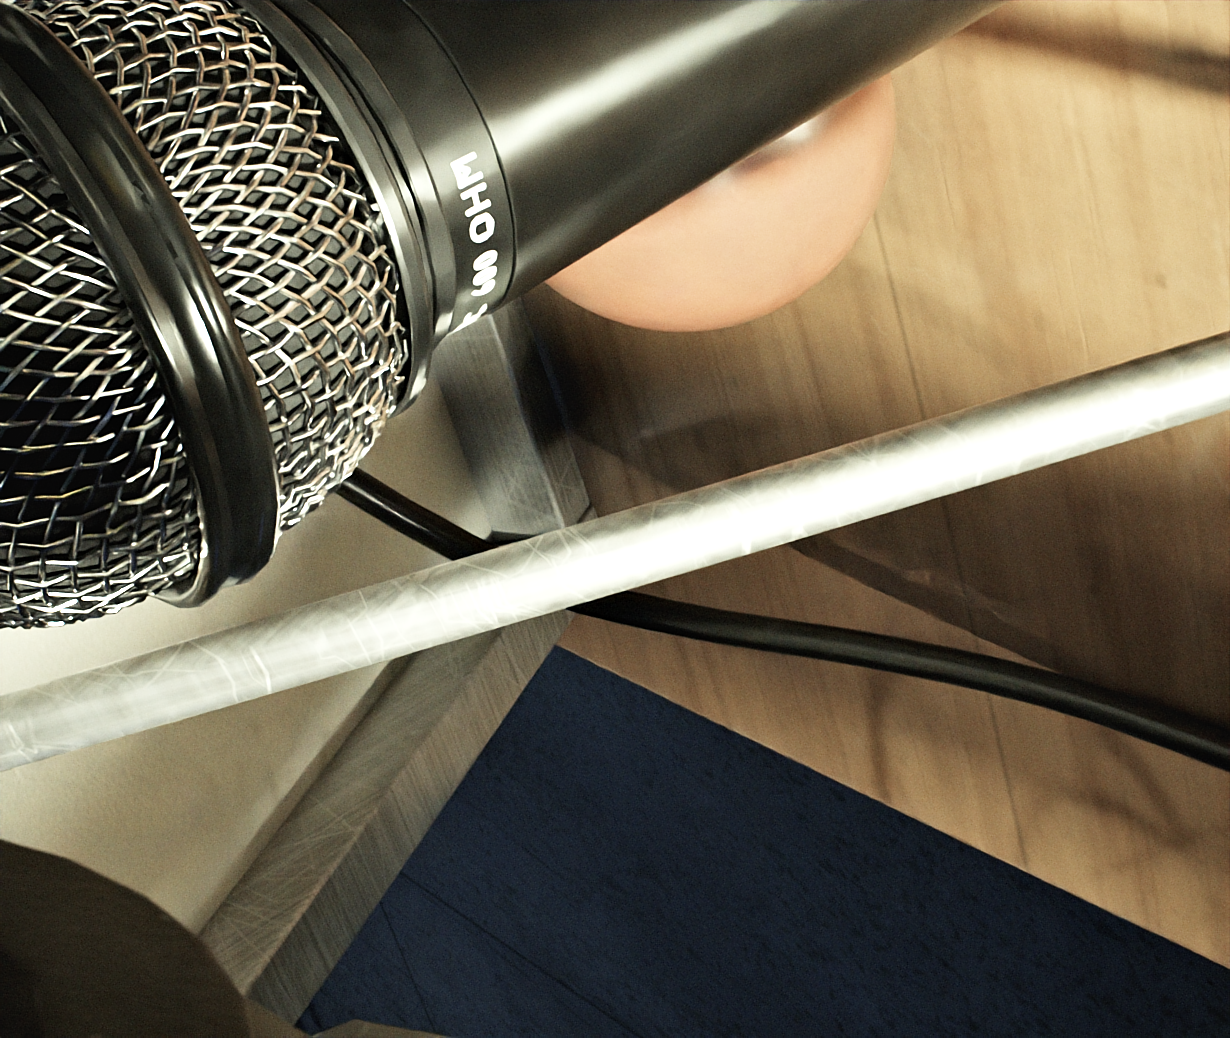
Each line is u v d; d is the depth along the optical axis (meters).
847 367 0.370
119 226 0.160
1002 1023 2.170
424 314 0.182
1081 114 0.296
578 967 3.061
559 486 0.455
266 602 0.391
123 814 0.351
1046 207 0.311
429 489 0.443
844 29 0.207
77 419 0.162
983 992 2.171
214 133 0.168
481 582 0.221
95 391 0.162
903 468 0.218
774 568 0.421
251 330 0.167
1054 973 2.044
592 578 0.220
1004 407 0.219
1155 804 0.358
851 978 2.393
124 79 0.168
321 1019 4.420
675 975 2.792
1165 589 0.330
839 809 2.229
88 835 0.343
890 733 0.416
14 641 0.332
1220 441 0.305
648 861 2.682
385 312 0.178
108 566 0.174
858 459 0.219
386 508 0.389
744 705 0.458
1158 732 0.337
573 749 2.699
